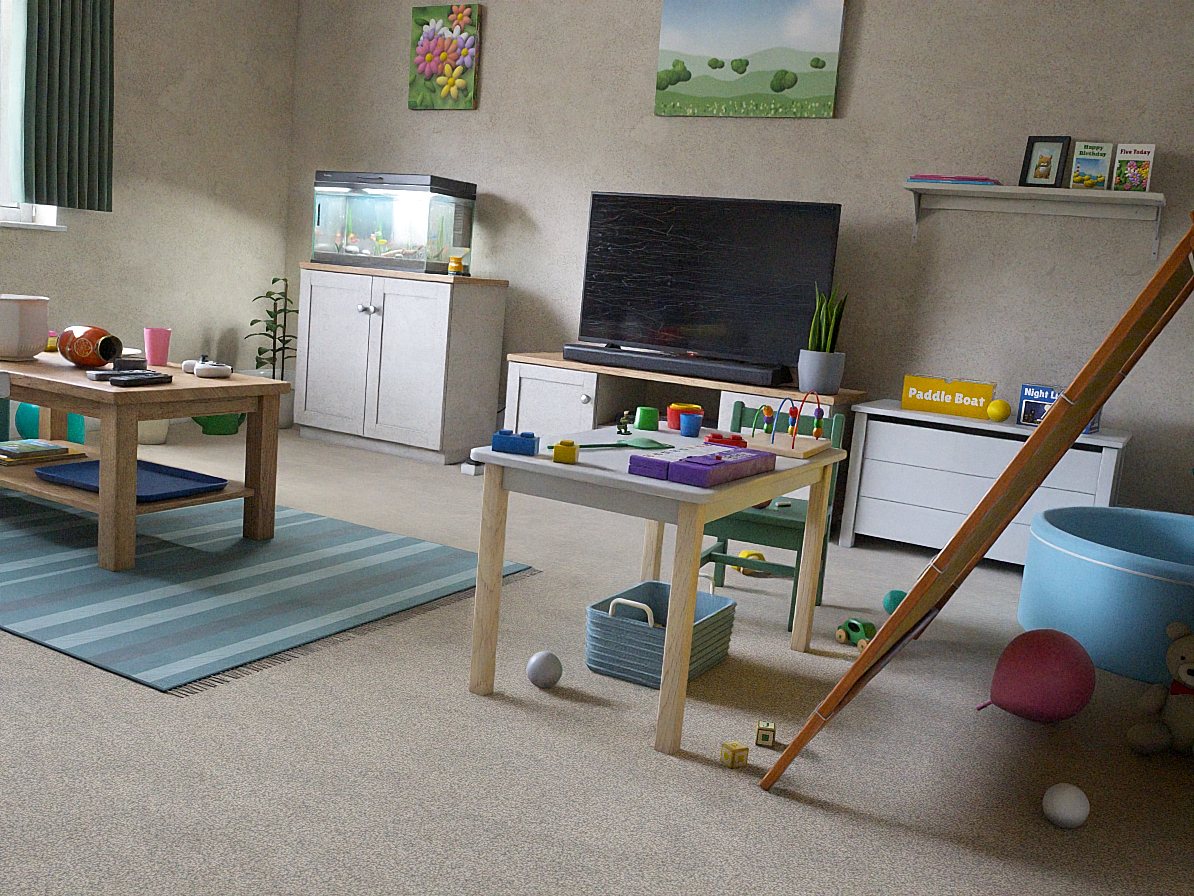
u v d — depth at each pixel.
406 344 4.352
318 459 4.244
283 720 1.862
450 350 4.273
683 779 1.779
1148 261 3.436
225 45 4.706
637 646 2.166
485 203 4.624
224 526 3.084
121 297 4.455
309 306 4.572
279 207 5.122
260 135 4.954
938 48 3.682
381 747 1.795
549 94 4.425
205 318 4.846
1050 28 3.508
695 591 1.844
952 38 3.657
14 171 3.878
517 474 1.977
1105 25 3.429
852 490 3.531
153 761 1.670
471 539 3.220
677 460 1.882
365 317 4.431
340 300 4.497
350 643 2.264
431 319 4.281
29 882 1.326
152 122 4.451
